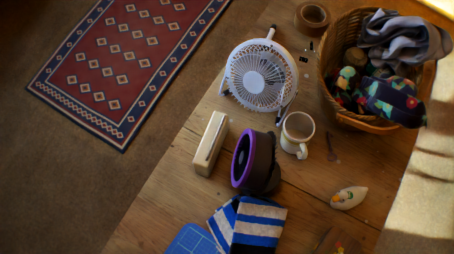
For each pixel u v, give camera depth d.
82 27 2.101
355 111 1.017
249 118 1.081
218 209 0.975
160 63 1.998
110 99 1.908
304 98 1.110
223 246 0.927
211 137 0.965
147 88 1.936
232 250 0.899
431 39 0.910
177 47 2.040
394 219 1.686
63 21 2.131
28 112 1.879
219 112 0.994
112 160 1.783
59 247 1.602
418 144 1.842
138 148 1.811
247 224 0.929
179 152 1.037
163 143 1.823
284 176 1.015
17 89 1.937
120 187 1.731
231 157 1.034
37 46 2.057
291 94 0.983
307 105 1.101
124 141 1.817
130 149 1.808
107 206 1.692
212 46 2.053
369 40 1.084
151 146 1.816
